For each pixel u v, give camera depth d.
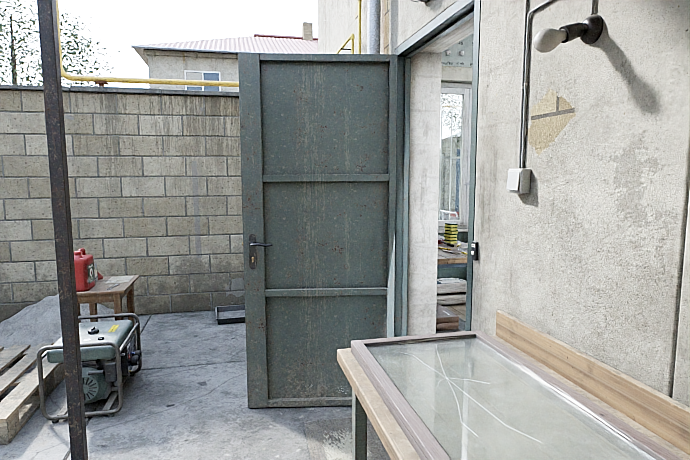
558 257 1.392
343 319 2.855
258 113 2.654
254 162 2.684
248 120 2.656
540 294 1.480
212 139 4.720
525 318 1.561
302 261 2.801
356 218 2.787
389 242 2.775
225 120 4.728
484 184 1.794
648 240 1.086
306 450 2.431
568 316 1.357
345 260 2.813
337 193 2.764
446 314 3.673
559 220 1.383
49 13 1.372
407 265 2.861
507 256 1.655
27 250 4.464
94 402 2.951
